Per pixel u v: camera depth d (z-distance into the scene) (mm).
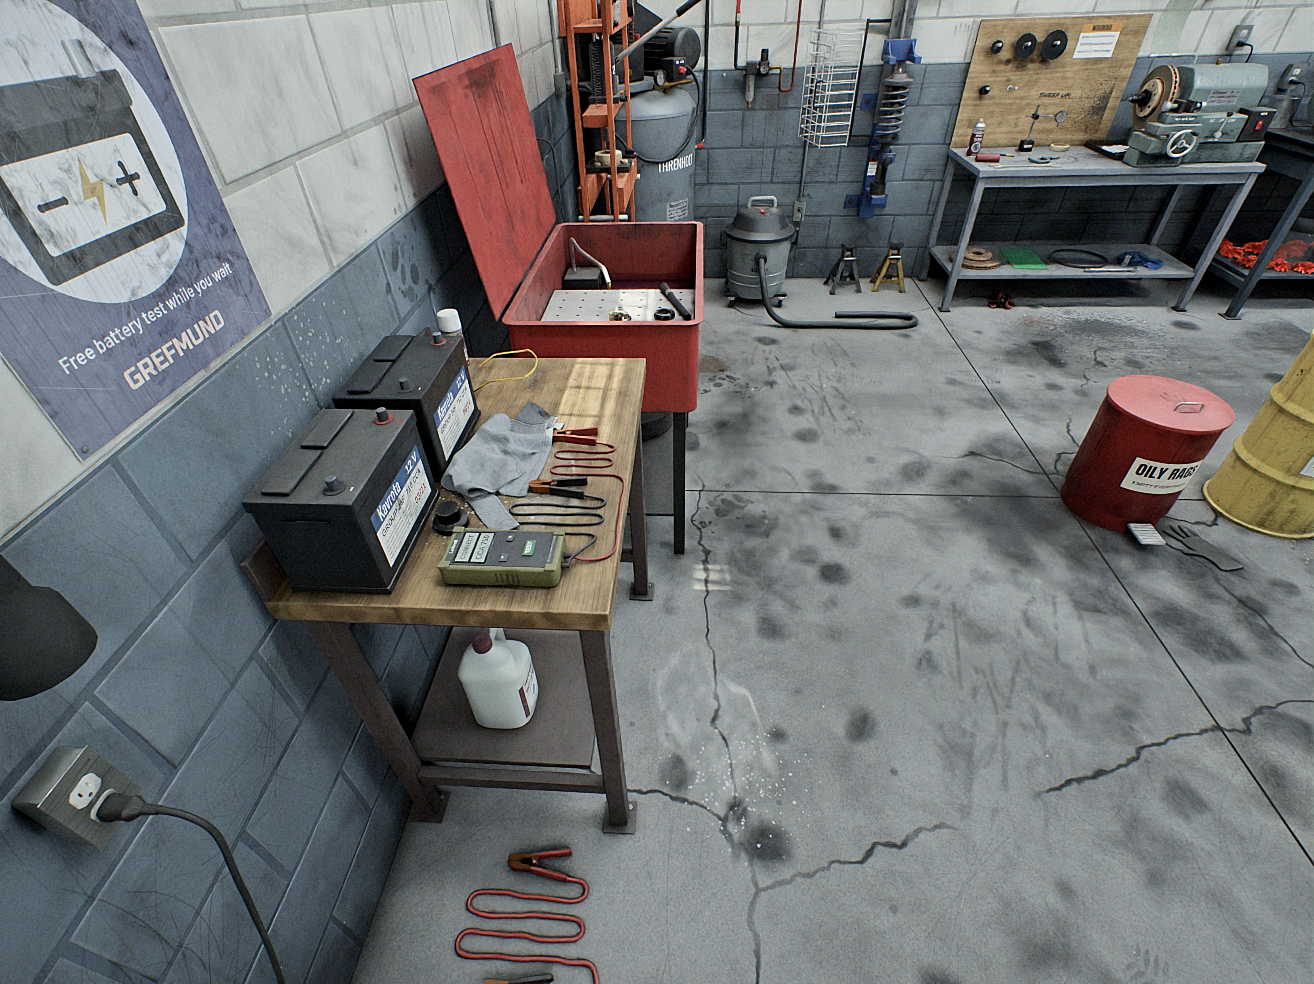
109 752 775
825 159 3858
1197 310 3746
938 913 1413
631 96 3217
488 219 1737
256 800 1044
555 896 1463
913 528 2378
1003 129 3660
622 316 1985
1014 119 3624
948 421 2924
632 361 1636
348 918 1333
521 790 1657
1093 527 2351
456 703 1616
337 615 1042
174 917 878
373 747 1426
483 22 2060
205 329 909
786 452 2777
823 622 2050
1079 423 2878
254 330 1018
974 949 1359
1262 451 2215
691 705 1833
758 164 3900
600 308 2171
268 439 1054
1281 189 3797
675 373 1819
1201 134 3194
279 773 1101
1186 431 2018
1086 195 3889
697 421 2991
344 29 1258
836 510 2470
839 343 3564
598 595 1021
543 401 1495
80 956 744
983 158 3442
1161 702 1793
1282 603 2051
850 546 2315
